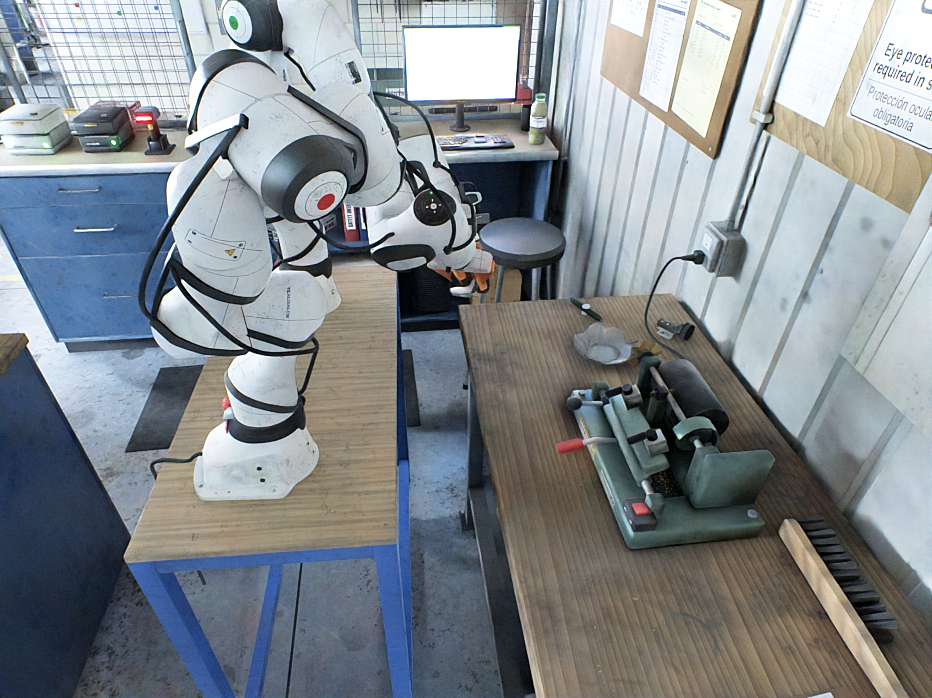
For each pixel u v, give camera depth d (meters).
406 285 3.223
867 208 1.013
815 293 1.150
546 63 2.698
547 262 2.250
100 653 1.758
